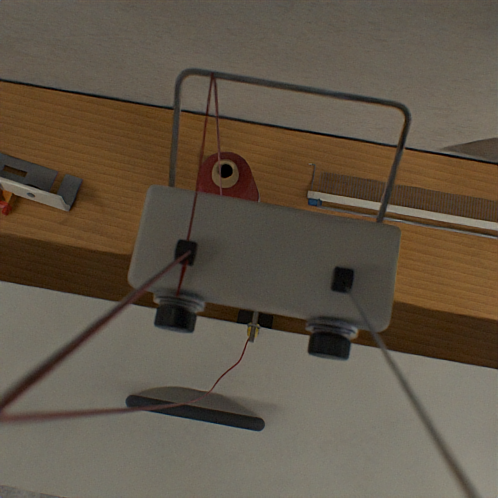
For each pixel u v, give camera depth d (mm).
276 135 1087
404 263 1038
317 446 811
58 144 1079
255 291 433
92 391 824
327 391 827
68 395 822
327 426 817
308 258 439
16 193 1035
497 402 826
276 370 833
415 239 1047
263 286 434
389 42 824
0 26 955
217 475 802
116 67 1014
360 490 800
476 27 765
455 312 1020
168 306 430
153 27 886
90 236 1043
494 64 830
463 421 820
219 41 891
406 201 1062
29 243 1039
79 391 824
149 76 1023
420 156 1081
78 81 1084
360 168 1075
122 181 1065
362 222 446
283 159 1077
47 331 841
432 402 825
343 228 444
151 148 1079
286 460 807
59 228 1045
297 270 437
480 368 836
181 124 1090
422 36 800
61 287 1023
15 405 819
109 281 1026
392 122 1029
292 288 434
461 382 832
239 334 843
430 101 946
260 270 436
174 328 431
